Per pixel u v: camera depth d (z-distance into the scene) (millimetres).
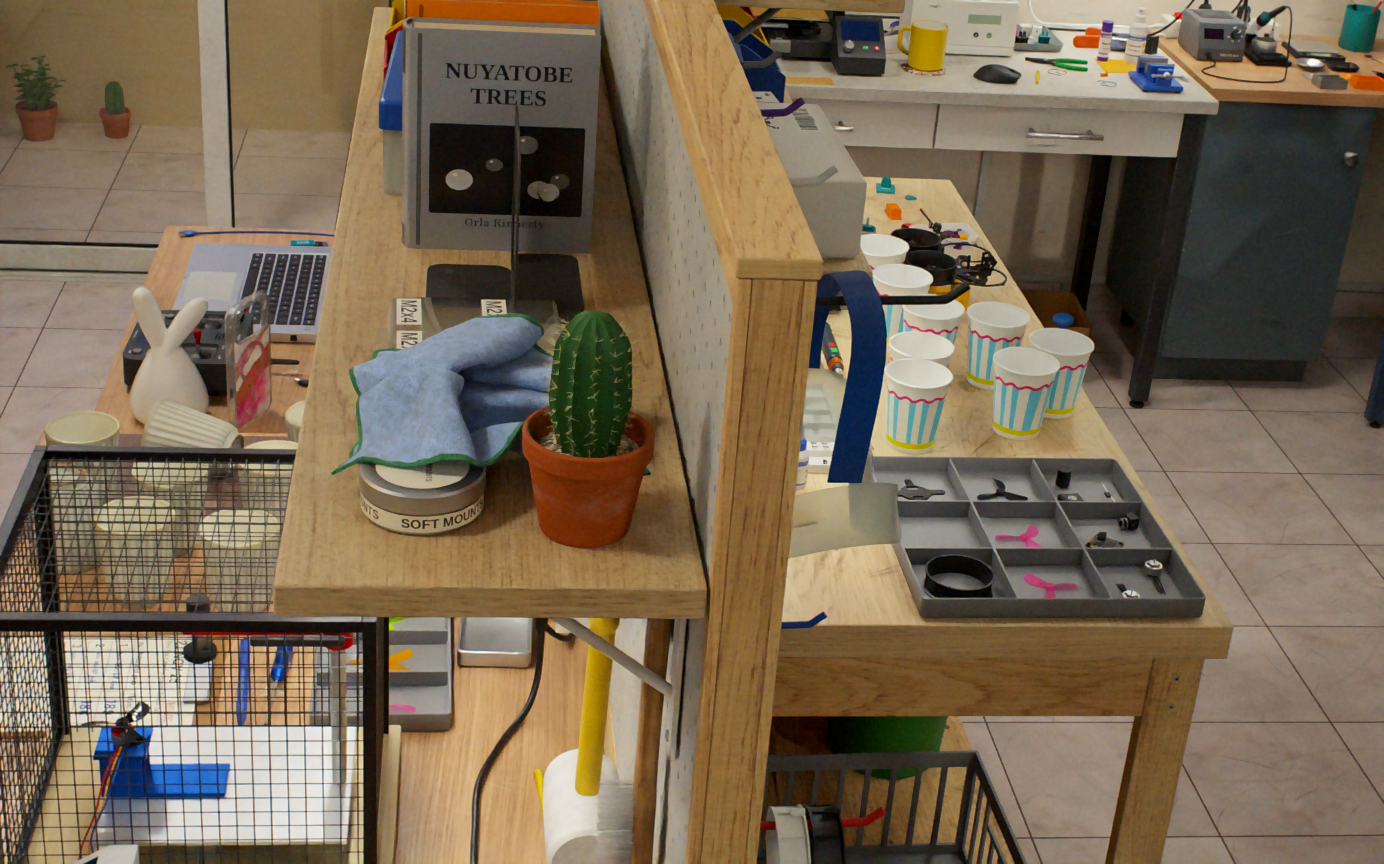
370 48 1908
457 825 1638
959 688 2019
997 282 2825
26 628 1342
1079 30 4613
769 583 1049
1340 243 4489
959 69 4254
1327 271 4517
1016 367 2394
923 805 2787
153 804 1537
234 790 1560
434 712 1775
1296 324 4570
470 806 1662
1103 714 2052
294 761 1599
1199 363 4658
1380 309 5102
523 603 1039
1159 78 4184
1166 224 4310
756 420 1006
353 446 1146
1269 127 4346
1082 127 4191
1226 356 4588
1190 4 4564
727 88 1219
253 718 1753
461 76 1397
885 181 3144
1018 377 2324
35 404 4138
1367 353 4897
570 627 1150
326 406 1208
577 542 1072
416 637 1868
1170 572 2099
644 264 1473
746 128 1149
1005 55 4361
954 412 2425
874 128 4144
